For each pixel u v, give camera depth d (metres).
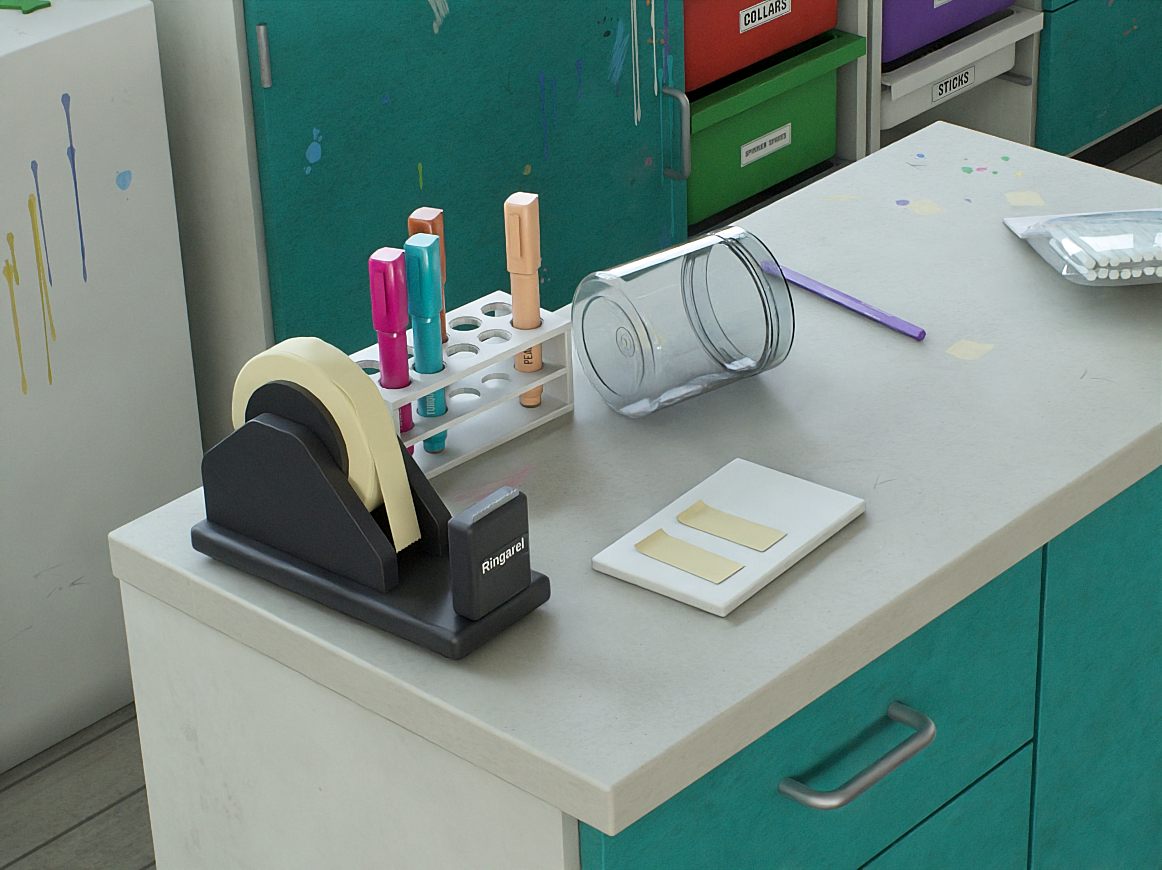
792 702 1.496
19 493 2.661
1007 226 1.963
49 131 2.557
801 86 3.332
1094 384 1.754
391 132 2.810
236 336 2.826
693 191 3.241
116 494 2.752
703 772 1.453
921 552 1.585
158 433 2.769
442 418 1.677
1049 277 1.890
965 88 3.587
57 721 2.786
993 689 1.697
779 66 3.282
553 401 1.748
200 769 1.671
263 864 1.662
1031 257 1.918
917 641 1.615
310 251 2.777
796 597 1.548
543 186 3.003
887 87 3.464
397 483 1.533
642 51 3.056
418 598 1.522
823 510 1.614
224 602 1.576
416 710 1.487
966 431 1.707
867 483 1.655
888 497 1.640
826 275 1.904
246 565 1.577
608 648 1.510
